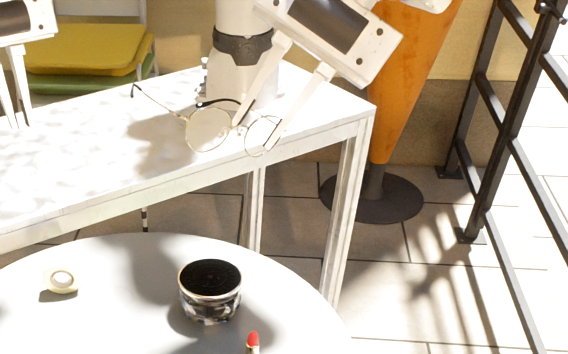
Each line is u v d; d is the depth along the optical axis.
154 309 0.907
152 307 0.910
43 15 0.726
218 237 2.309
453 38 2.282
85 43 2.074
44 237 1.059
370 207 2.402
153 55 2.212
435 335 1.913
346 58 0.578
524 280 2.087
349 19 0.555
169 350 0.846
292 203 2.458
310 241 2.276
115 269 0.976
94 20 2.389
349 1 0.563
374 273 2.135
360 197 2.451
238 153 1.161
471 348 1.870
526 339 1.891
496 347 1.870
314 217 2.385
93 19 2.387
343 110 1.264
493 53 2.301
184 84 1.377
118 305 0.915
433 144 2.567
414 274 2.125
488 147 2.548
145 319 0.892
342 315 1.989
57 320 0.895
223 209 2.441
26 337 0.872
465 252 2.205
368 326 1.950
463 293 2.049
